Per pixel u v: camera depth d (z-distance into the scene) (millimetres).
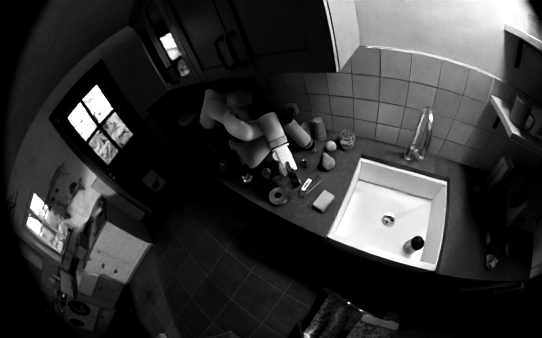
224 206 1946
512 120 161
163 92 2003
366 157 835
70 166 867
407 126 677
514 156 253
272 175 914
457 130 491
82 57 683
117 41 1078
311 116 1018
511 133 161
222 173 1034
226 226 1742
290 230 1275
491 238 255
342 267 1158
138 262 1488
